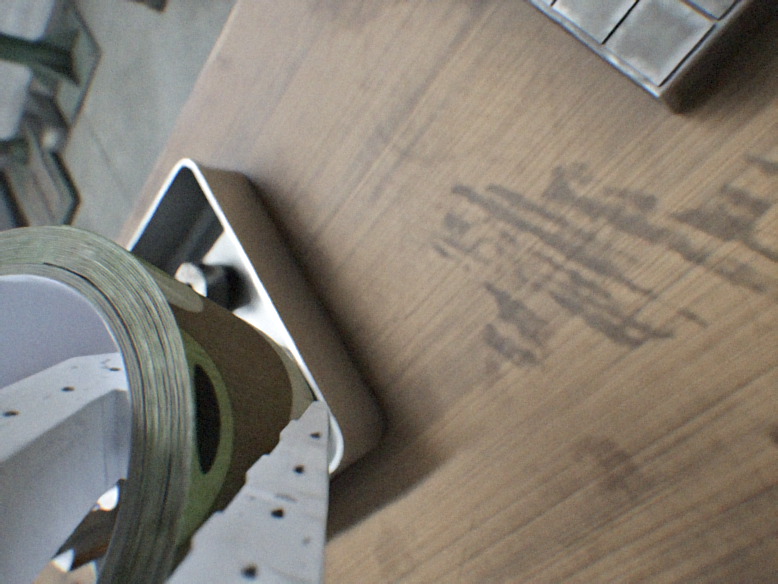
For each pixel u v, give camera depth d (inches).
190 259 13.03
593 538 7.64
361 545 10.30
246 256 9.73
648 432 7.12
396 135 9.25
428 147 8.88
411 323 9.30
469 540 8.86
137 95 79.60
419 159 9.00
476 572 8.82
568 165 7.54
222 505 3.50
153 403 3.50
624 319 7.20
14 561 2.94
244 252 9.76
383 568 10.01
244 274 11.85
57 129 91.17
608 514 7.50
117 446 3.79
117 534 3.22
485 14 8.14
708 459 6.72
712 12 5.49
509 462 8.35
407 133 9.11
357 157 9.79
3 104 102.17
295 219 10.84
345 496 10.47
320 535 2.64
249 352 4.61
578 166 7.46
